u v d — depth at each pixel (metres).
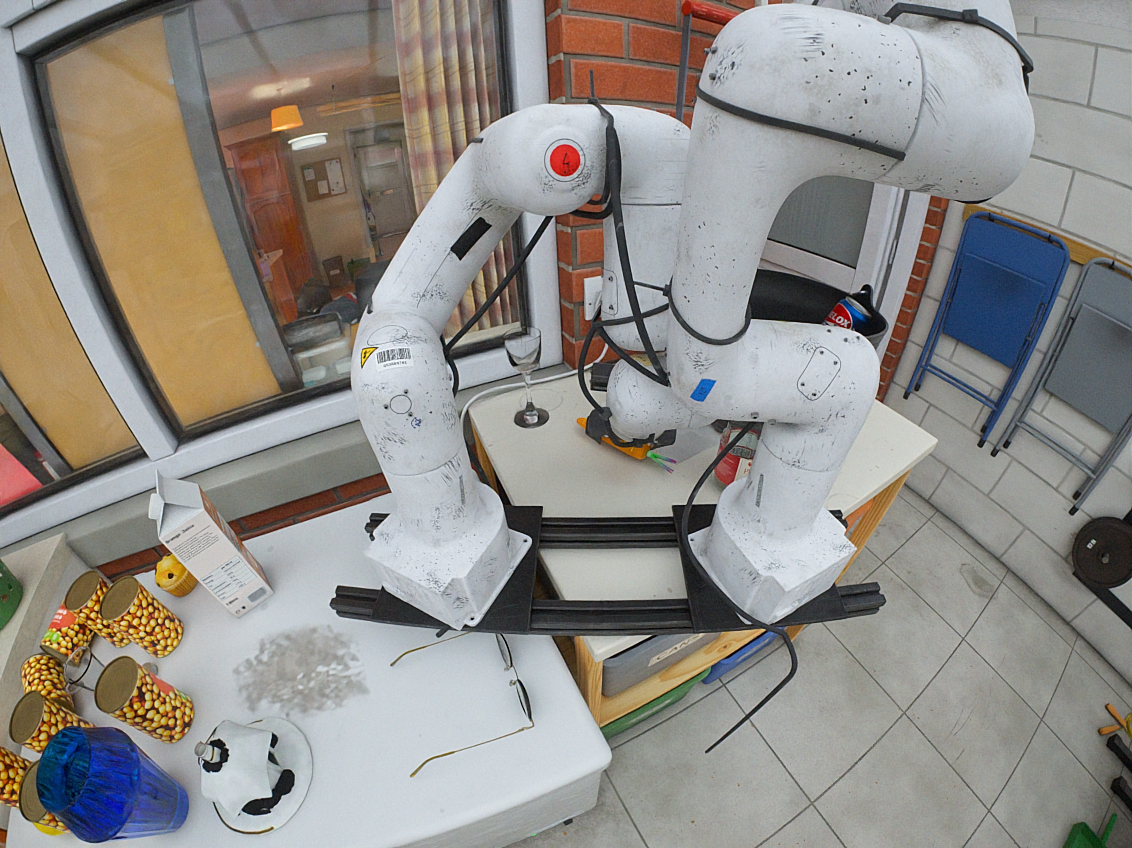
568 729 0.385
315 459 0.701
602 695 0.753
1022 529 1.206
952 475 1.501
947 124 0.110
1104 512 0.862
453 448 0.341
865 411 0.276
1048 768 0.647
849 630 1.224
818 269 1.715
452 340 0.380
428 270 0.357
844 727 0.969
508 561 0.444
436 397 0.303
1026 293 0.968
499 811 0.323
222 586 0.440
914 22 0.105
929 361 1.466
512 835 0.605
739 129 0.139
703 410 0.295
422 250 0.348
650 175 0.259
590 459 0.655
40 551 0.453
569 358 0.880
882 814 0.740
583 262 0.744
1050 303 0.905
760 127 0.134
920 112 0.111
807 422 0.293
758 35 0.113
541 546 0.516
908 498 1.682
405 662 0.444
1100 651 0.850
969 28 0.088
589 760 0.358
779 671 1.149
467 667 0.442
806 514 0.344
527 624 0.400
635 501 0.580
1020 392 1.131
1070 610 0.998
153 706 0.296
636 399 0.381
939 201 1.148
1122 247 0.627
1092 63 0.446
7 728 0.223
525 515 0.519
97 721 0.305
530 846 0.801
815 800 0.821
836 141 0.132
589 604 0.423
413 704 0.404
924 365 1.492
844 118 0.122
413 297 0.361
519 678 0.432
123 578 0.388
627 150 0.244
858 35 0.101
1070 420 0.958
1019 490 1.203
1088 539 0.891
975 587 1.253
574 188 0.245
